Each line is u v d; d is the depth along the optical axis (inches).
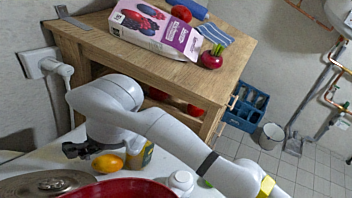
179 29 39.62
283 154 103.07
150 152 34.88
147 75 36.49
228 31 52.70
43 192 28.04
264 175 26.57
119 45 35.30
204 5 77.76
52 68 33.91
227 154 88.18
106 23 36.59
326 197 101.63
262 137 95.59
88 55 35.09
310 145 116.32
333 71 94.36
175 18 40.65
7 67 32.32
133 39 36.13
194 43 41.31
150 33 36.40
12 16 30.72
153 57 37.16
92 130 23.82
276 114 108.66
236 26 84.57
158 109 21.86
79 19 34.84
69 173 30.05
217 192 40.64
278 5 79.87
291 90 100.38
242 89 100.83
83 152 27.83
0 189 27.84
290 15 81.74
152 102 41.07
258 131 103.33
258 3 79.65
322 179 106.75
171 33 38.30
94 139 24.94
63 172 29.94
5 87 33.21
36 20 32.18
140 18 36.81
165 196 31.53
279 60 92.12
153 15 38.16
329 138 117.19
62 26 33.05
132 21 35.85
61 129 42.24
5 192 27.74
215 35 48.84
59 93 38.27
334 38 86.23
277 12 81.25
